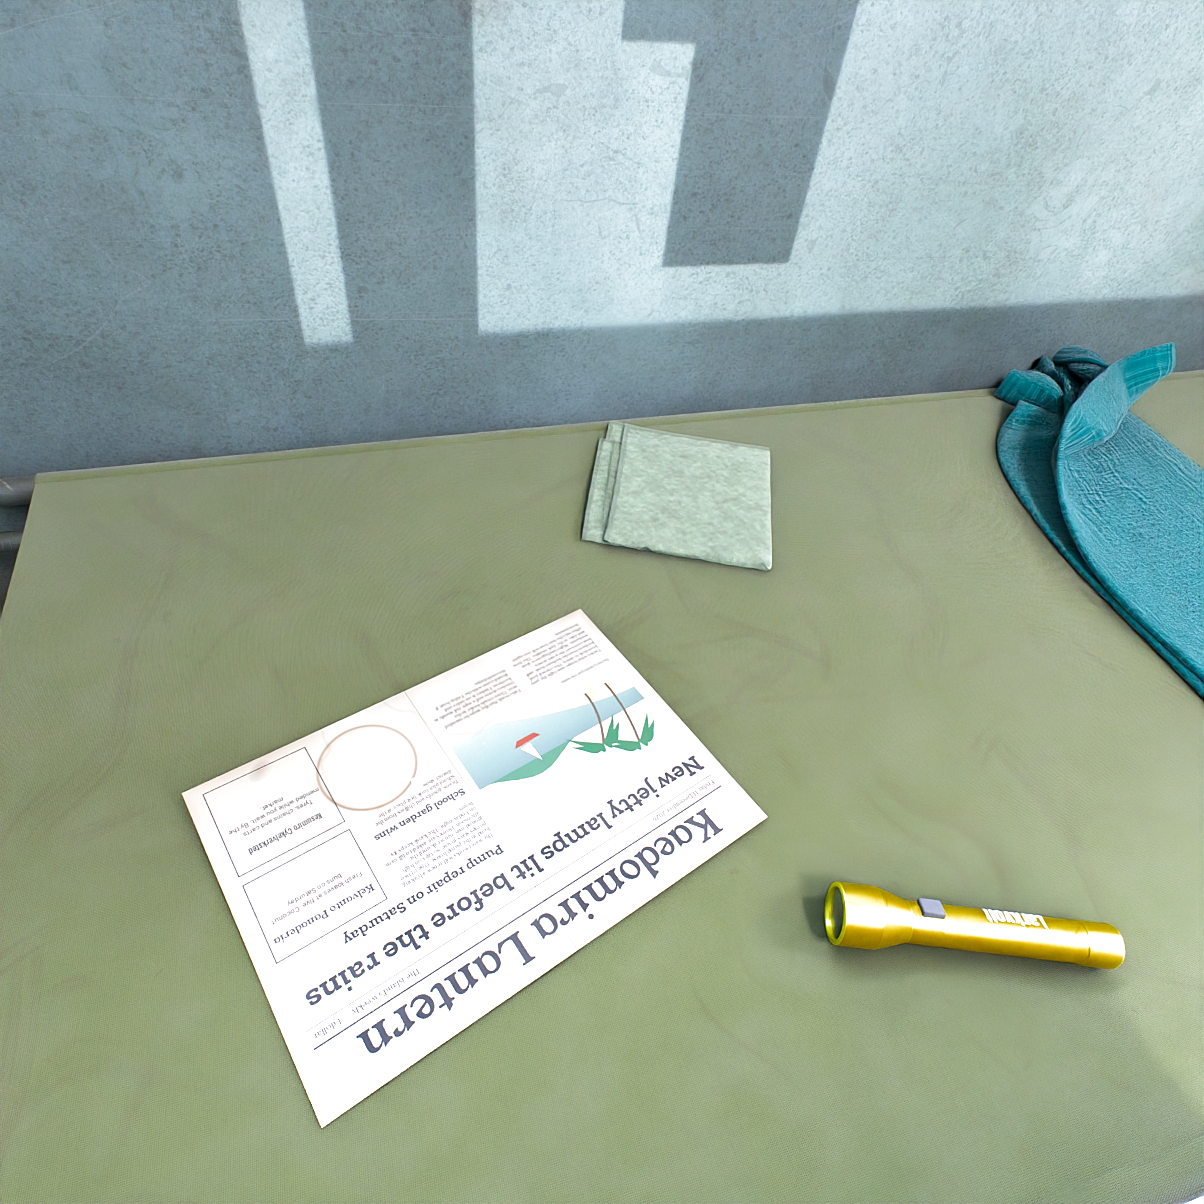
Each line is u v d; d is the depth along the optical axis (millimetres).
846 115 638
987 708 573
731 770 518
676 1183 358
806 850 483
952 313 820
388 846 456
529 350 716
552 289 679
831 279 749
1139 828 513
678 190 645
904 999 426
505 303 676
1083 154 724
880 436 791
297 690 525
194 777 476
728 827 485
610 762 508
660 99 590
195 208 558
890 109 644
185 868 438
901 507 721
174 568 587
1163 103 709
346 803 471
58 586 565
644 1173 360
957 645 613
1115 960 431
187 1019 387
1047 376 835
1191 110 722
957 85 645
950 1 596
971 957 445
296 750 491
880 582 653
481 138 576
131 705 506
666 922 444
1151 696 592
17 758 474
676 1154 366
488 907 437
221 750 490
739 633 601
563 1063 389
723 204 665
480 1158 358
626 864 463
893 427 804
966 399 853
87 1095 362
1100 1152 381
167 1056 375
